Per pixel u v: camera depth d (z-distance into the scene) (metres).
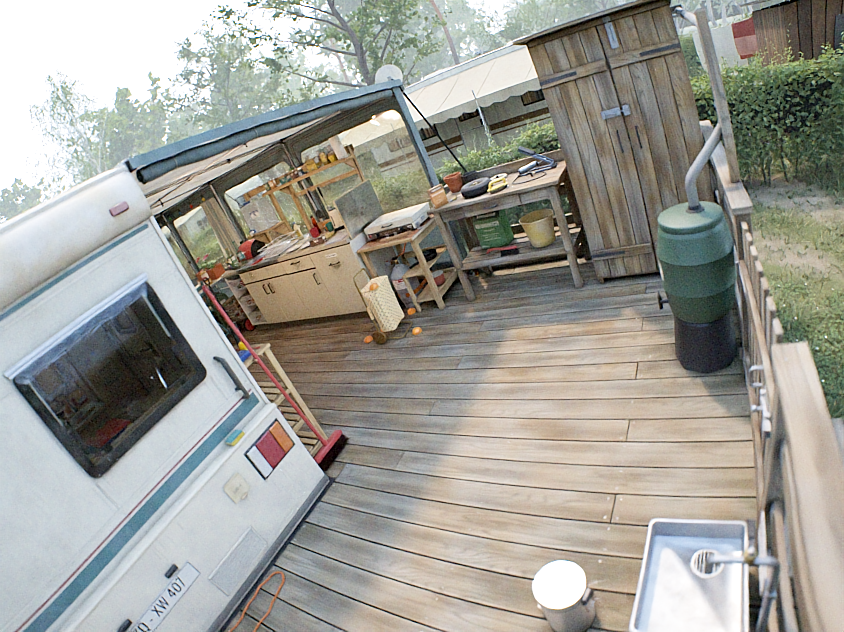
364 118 3.935
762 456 1.340
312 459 2.457
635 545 1.494
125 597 1.495
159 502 1.772
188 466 1.919
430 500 2.142
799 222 3.544
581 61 2.425
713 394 1.924
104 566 1.507
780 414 0.903
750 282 1.480
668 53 2.155
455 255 3.664
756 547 1.179
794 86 3.760
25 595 1.256
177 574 1.706
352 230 3.962
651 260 2.926
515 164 3.526
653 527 1.338
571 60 2.448
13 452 1.307
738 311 2.232
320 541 2.147
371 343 3.921
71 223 1.523
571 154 2.787
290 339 4.809
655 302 2.751
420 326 3.833
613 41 2.254
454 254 3.663
